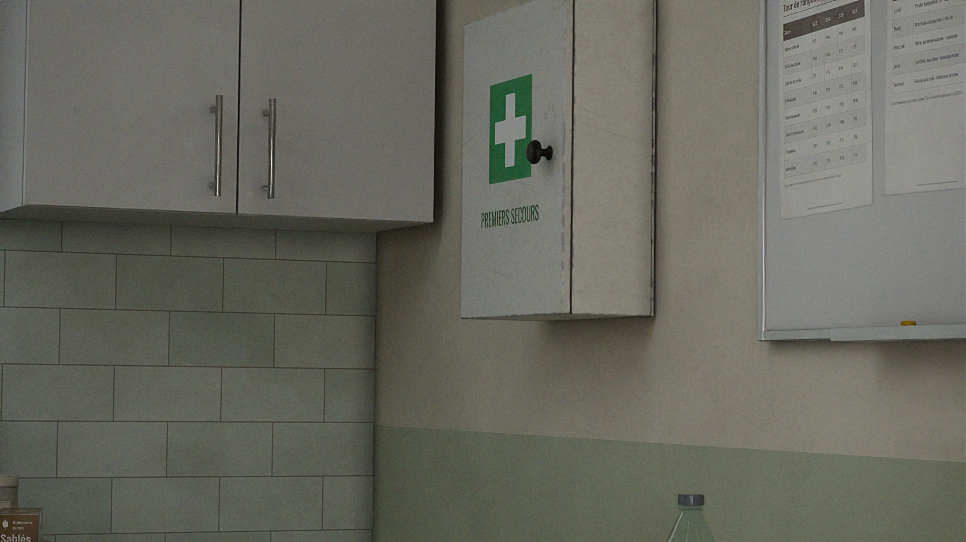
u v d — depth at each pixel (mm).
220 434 4031
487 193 3337
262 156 3739
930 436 2535
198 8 3704
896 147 2588
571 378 3391
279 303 4087
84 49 3623
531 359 3525
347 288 4142
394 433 4056
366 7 3827
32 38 3589
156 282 3994
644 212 3149
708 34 3036
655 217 3160
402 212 3837
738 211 2947
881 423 2626
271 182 3697
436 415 3876
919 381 2558
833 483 2716
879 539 2622
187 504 4000
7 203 3690
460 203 3809
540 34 3183
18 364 3887
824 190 2727
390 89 3838
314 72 3783
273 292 4083
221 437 4031
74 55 3615
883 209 2610
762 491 2868
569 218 3101
